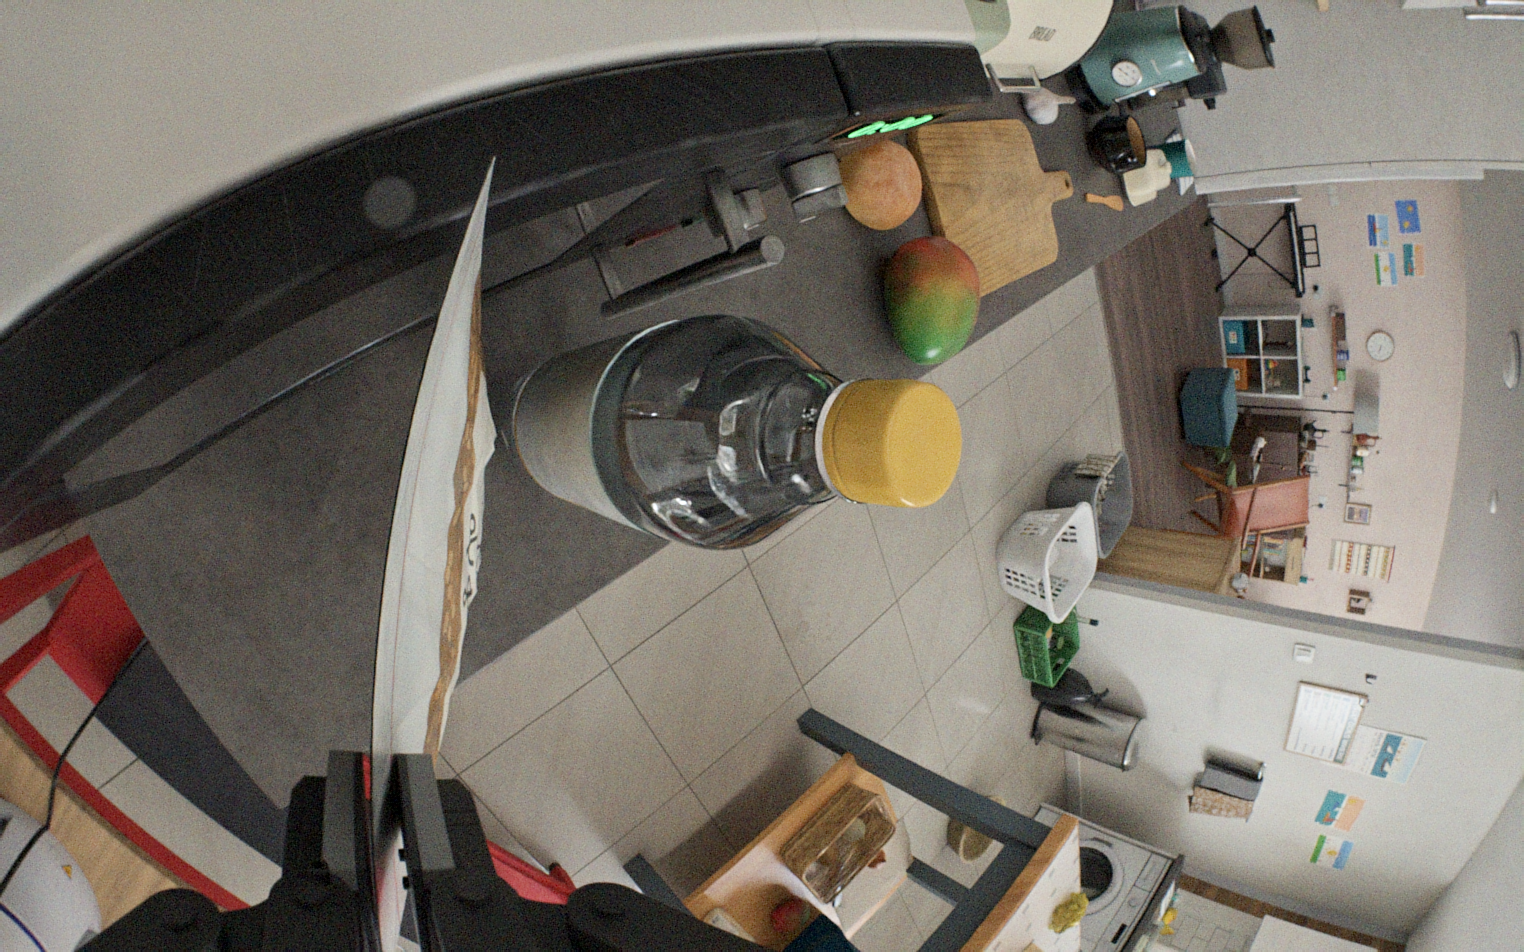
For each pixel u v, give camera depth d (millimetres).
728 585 1602
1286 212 3724
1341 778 1807
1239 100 1083
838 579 1854
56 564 398
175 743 617
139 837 295
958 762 2427
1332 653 1700
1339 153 959
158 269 81
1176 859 2370
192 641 250
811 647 1813
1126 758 2429
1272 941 1912
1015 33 541
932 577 2149
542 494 396
